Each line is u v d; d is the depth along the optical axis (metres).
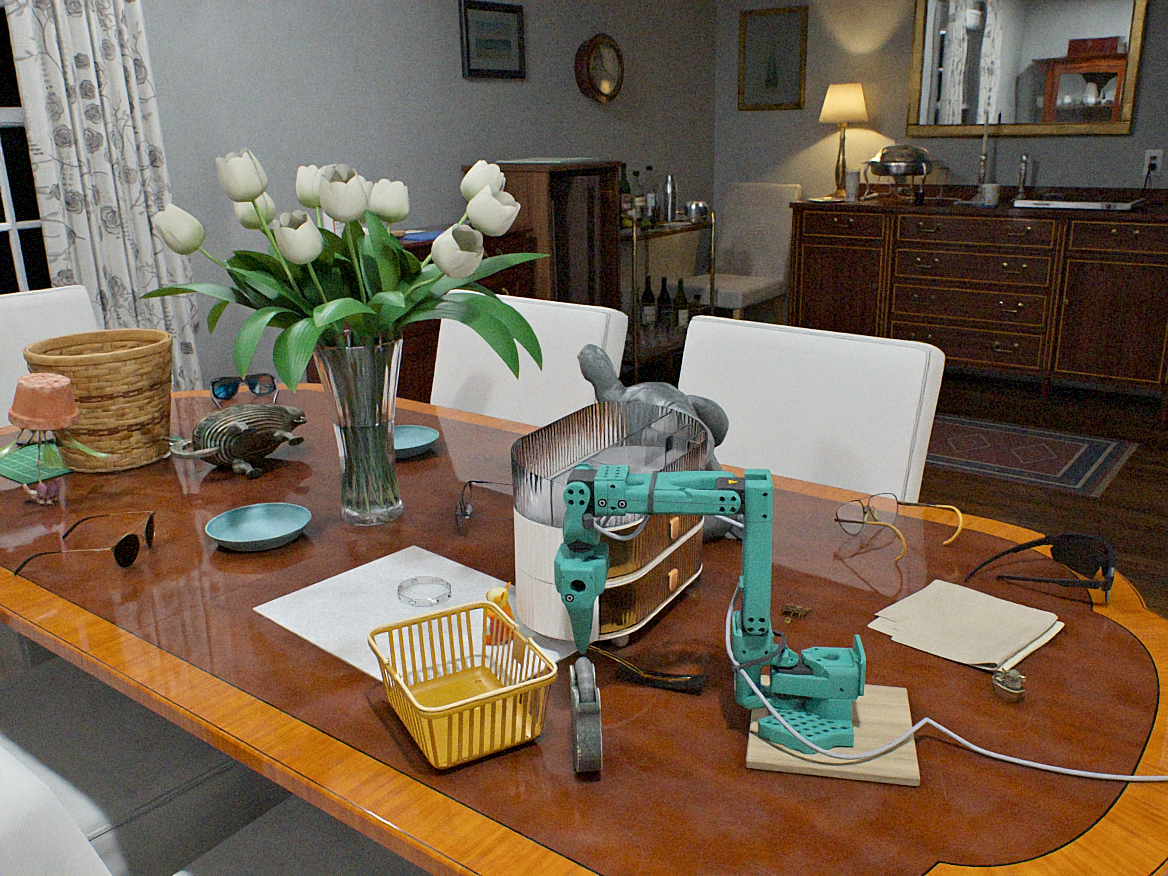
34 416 1.557
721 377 1.815
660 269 5.653
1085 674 1.075
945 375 5.372
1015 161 4.932
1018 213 4.495
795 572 1.330
